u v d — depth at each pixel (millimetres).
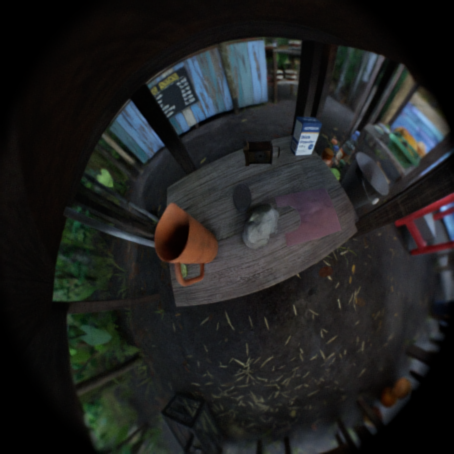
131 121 729
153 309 606
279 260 278
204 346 445
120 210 534
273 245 296
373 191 205
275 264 278
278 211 321
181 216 246
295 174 340
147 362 441
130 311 656
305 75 136
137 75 65
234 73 646
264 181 367
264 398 208
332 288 355
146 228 734
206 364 395
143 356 445
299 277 444
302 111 260
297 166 347
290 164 358
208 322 497
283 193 333
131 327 596
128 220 571
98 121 79
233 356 389
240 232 346
